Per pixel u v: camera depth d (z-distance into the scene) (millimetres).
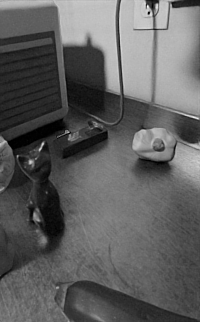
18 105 381
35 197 230
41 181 213
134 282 189
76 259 212
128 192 283
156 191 280
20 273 206
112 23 444
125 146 379
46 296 187
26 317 175
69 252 219
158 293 180
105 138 403
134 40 411
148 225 237
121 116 399
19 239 239
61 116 461
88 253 216
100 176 316
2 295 191
